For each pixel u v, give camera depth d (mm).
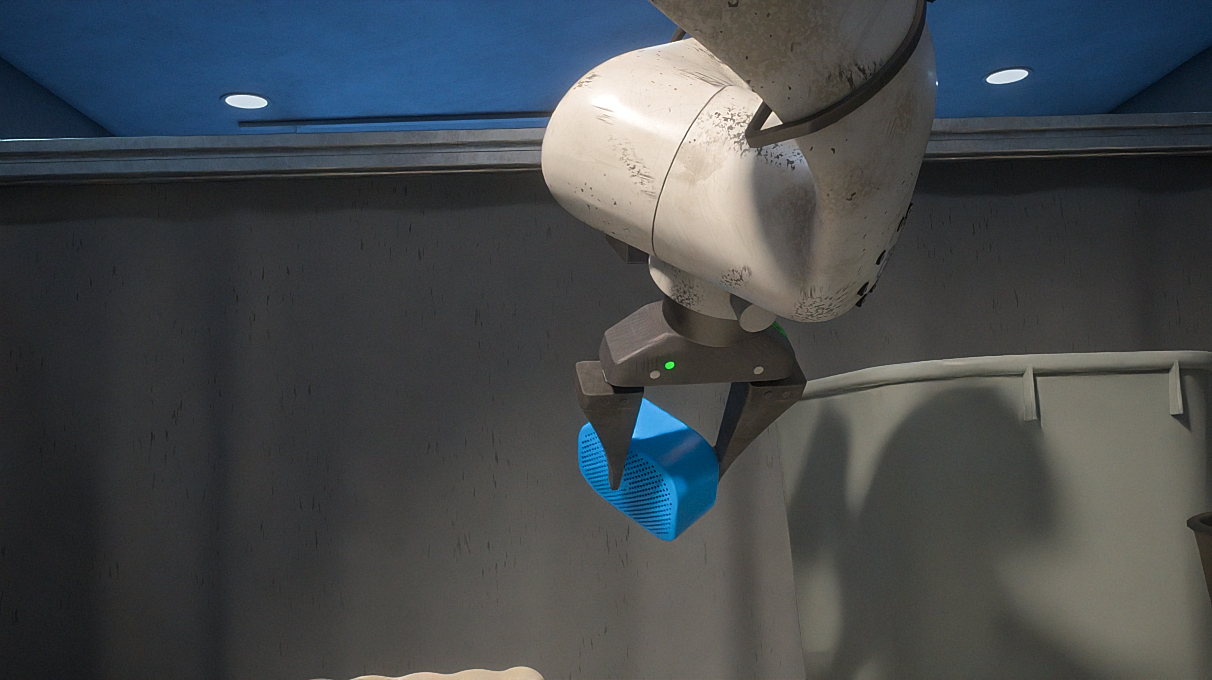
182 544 1105
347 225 1137
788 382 585
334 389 1115
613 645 1112
